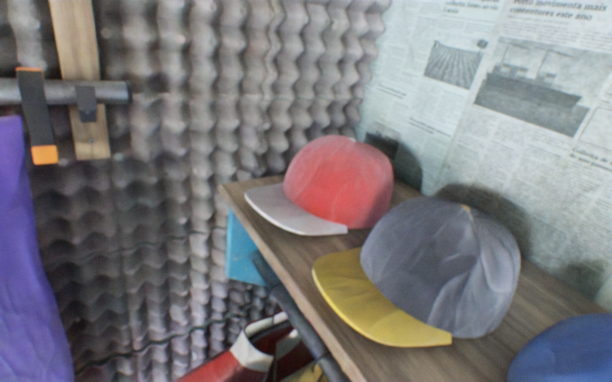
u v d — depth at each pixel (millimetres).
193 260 773
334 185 489
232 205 546
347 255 436
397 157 722
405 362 332
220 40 563
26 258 465
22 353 531
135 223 635
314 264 396
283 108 695
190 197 701
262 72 612
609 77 418
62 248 605
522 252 531
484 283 342
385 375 317
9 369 532
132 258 674
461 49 572
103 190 569
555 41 459
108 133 539
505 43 512
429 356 343
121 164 577
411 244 362
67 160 512
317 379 578
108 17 470
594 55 427
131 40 500
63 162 510
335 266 402
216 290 841
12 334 507
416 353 343
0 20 412
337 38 679
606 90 422
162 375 886
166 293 754
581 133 449
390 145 734
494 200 558
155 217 646
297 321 541
